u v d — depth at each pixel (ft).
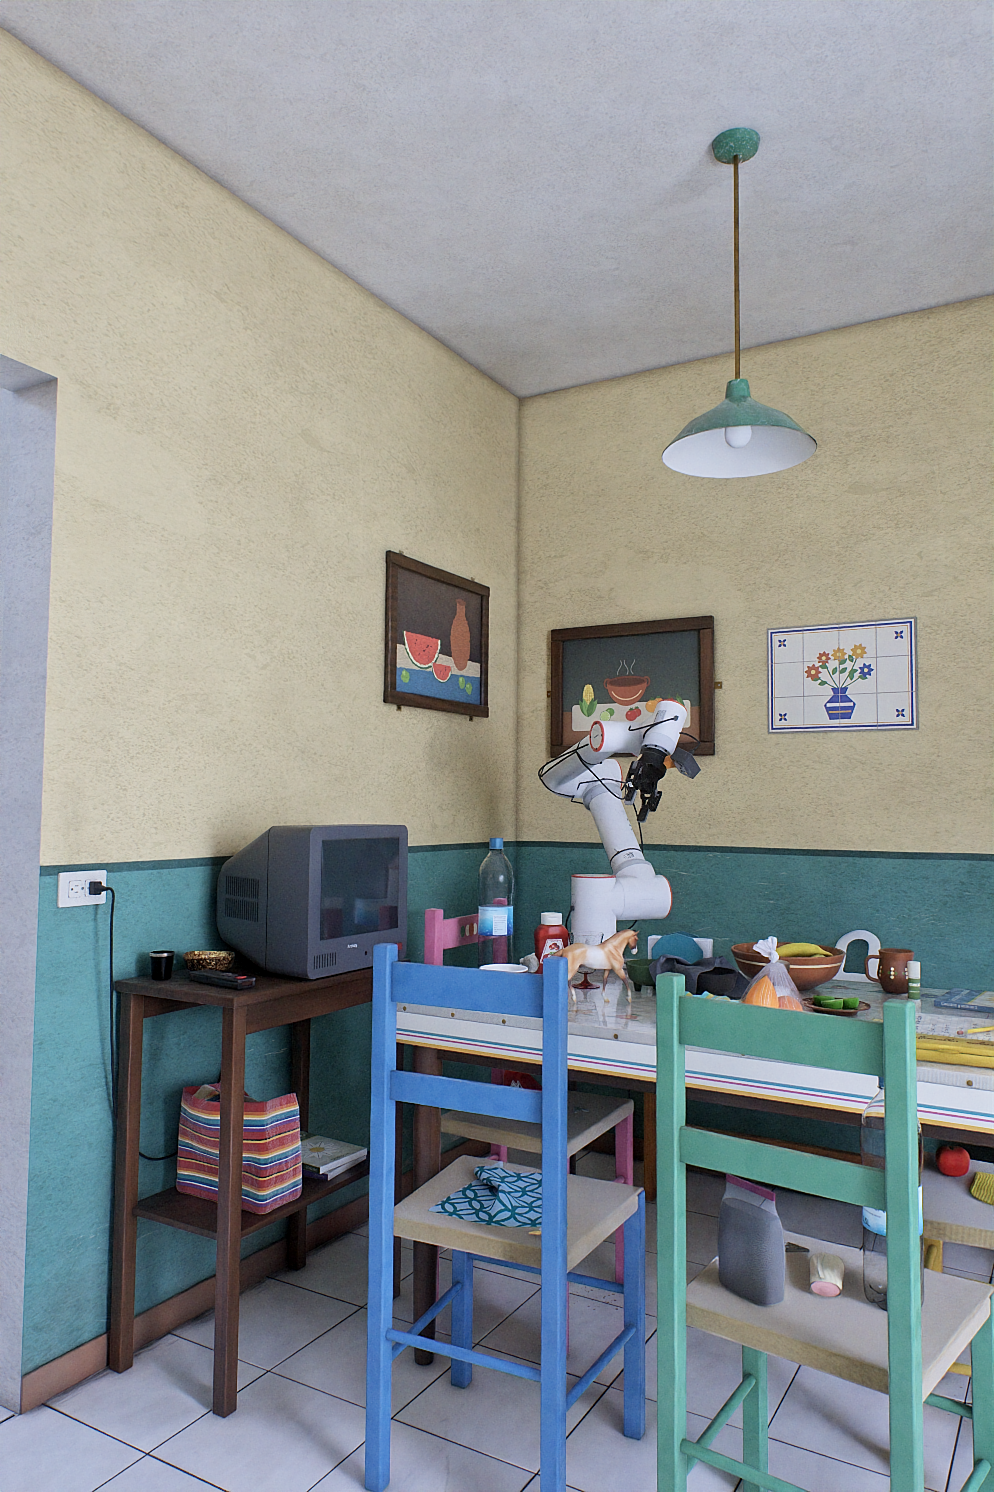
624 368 11.615
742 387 7.441
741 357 11.116
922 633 10.011
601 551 11.828
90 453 7.076
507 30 6.558
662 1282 4.861
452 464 11.151
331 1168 7.610
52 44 6.712
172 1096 7.558
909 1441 4.158
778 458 7.806
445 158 7.863
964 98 7.151
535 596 12.236
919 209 8.481
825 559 10.529
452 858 10.948
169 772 7.611
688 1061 6.066
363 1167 7.808
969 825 9.696
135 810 7.332
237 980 6.786
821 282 9.675
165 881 7.552
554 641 11.982
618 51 6.732
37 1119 6.592
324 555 9.230
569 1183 6.454
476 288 9.841
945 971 9.724
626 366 11.562
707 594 11.148
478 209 8.534
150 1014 7.218
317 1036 8.980
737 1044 4.742
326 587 9.243
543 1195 5.379
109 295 7.249
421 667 10.473
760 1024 4.680
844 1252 5.487
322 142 7.685
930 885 9.837
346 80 7.024
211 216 8.127
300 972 7.059
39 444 6.924
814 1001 6.924
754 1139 9.909
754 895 10.689
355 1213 9.332
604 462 11.878
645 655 11.429
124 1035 7.058
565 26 6.520
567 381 11.985
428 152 7.793
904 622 10.082
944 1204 6.163
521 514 12.403
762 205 8.443
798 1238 5.660
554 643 11.972
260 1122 6.943
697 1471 5.933
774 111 7.301
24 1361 6.470
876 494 10.311
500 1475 5.885
